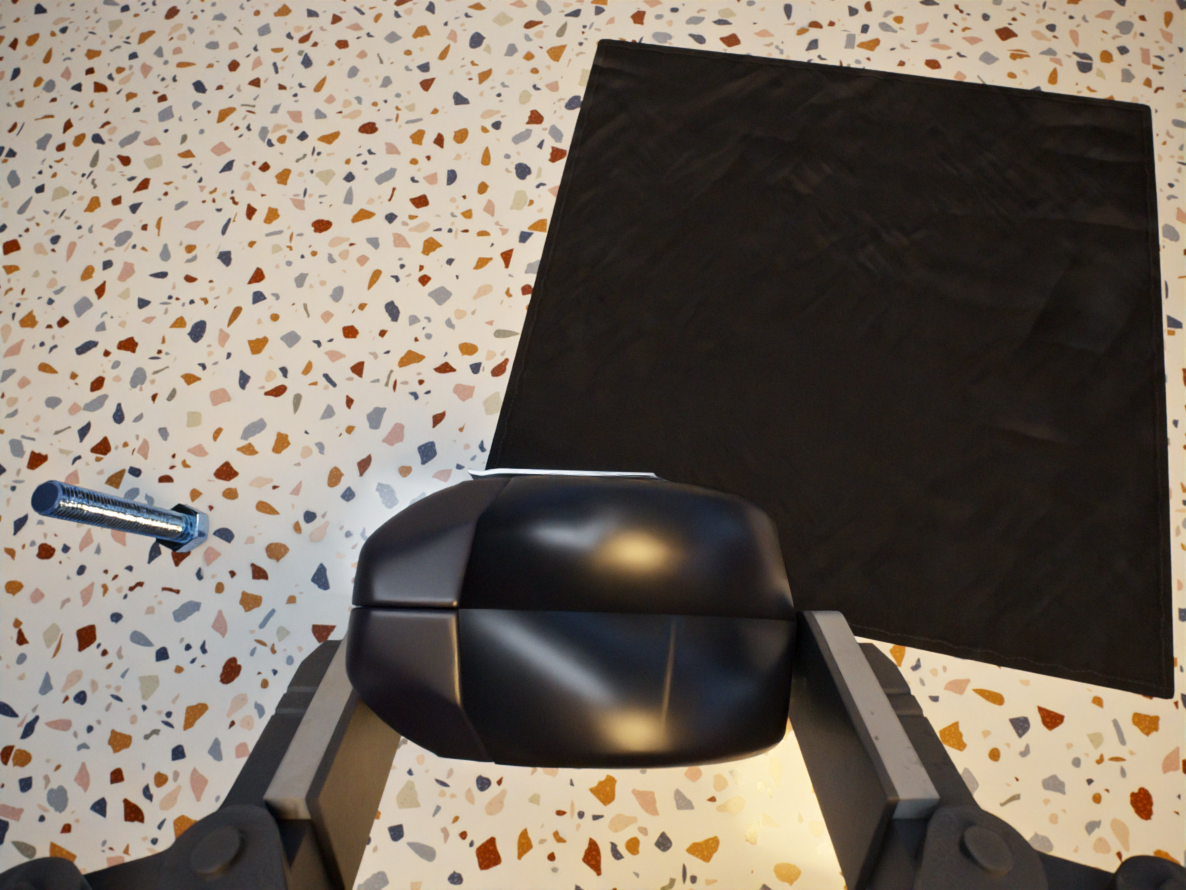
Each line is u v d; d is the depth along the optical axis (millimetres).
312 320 378
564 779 301
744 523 96
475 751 82
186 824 304
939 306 357
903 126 393
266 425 361
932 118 393
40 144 430
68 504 264
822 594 317
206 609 333
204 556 341
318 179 408
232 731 315
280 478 351
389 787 304
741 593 89
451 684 80
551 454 346
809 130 396
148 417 367
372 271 386
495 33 434
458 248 387
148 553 344
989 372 345
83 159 424
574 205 390
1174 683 296
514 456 346
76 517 271
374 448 353
